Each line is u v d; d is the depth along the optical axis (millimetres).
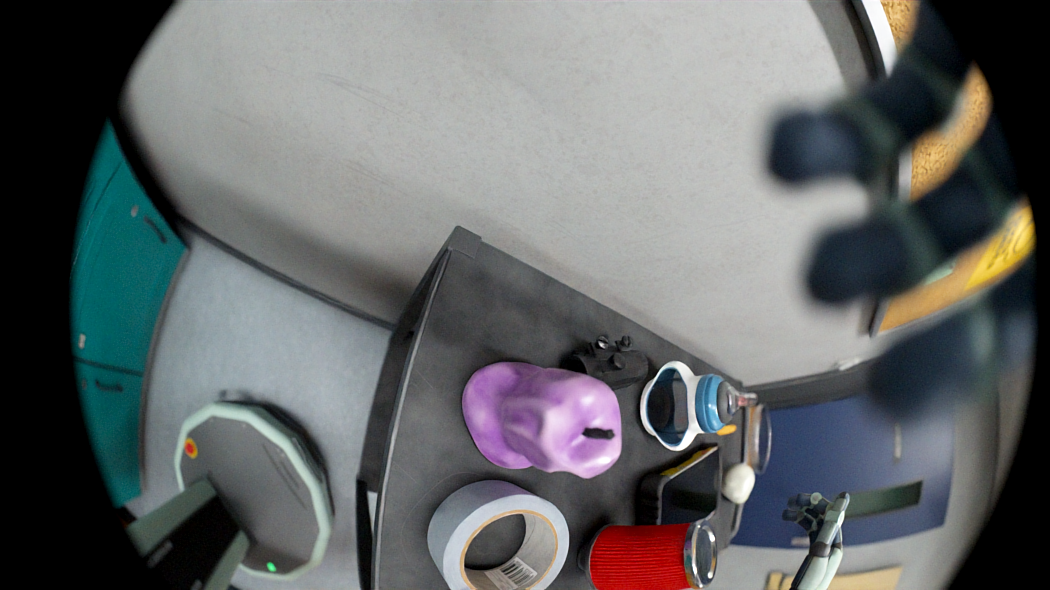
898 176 104
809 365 633
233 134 165
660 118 181
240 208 322
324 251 455
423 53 145
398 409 185
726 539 450
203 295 435
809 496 139
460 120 206
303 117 180
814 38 71
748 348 572
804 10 57
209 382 404
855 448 857
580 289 451
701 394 282
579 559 228
